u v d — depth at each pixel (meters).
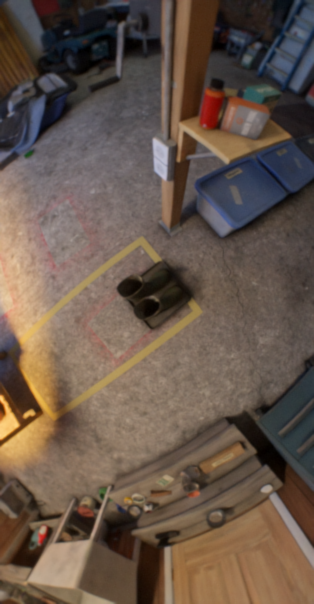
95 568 0.351
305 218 1.201
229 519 0.696
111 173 1.207
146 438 1.083
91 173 1.208
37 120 1.033
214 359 1.124
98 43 0.960
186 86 0.264
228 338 1.133
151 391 1.107
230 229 0.999
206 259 1.165
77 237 1.169
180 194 0.797
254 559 0.359
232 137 0.374
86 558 0.389
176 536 0.667
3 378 1.095
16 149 1.196
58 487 1.030
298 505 0.528
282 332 1.138
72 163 1.217
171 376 1.115
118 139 1.237
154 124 1.254
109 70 1.372
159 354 1.123
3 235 1.171
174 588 0.319
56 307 1.136
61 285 1.146
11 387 1.092
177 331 1.133
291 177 0.936
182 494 0.880
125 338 1.128
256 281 1.159
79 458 1.061
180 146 0.467
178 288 1.092
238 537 0.542
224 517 0.625
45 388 1.098
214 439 0.927
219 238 1.176
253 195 0.917
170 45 0.157
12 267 1.153
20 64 0.932
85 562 0.361
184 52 0.169
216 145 0.370
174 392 1.108
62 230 1.173
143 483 0.886
